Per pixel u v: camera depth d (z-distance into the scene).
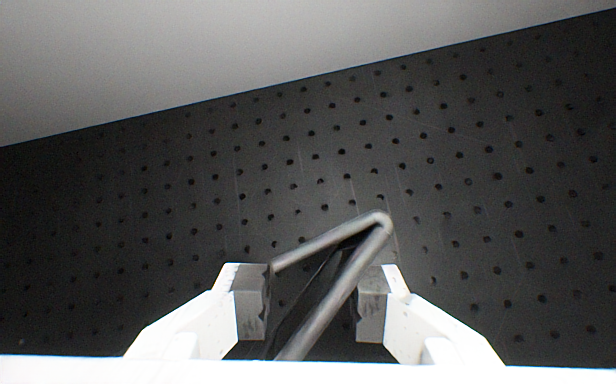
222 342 0.086
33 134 0.334
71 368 0.053
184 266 0.280
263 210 0.282
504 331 0.230
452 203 0.259
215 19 0.228
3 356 0.056
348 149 0.285
